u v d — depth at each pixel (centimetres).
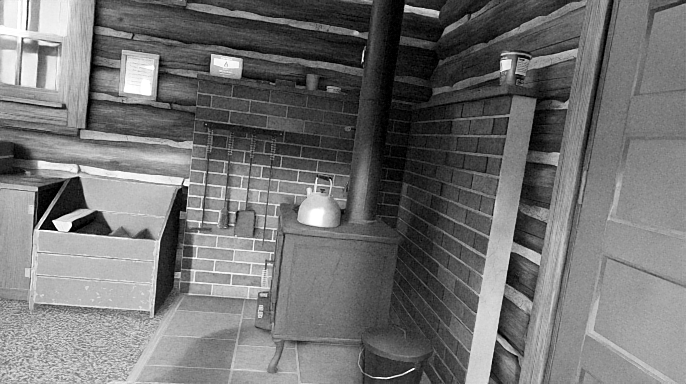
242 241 270.6
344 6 274.6
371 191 215.7
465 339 174.1
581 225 132.1
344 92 282.8
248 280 273.8
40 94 258.5
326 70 279.1
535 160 167.9
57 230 241.3
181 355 198.9
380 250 194.7
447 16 271.4
